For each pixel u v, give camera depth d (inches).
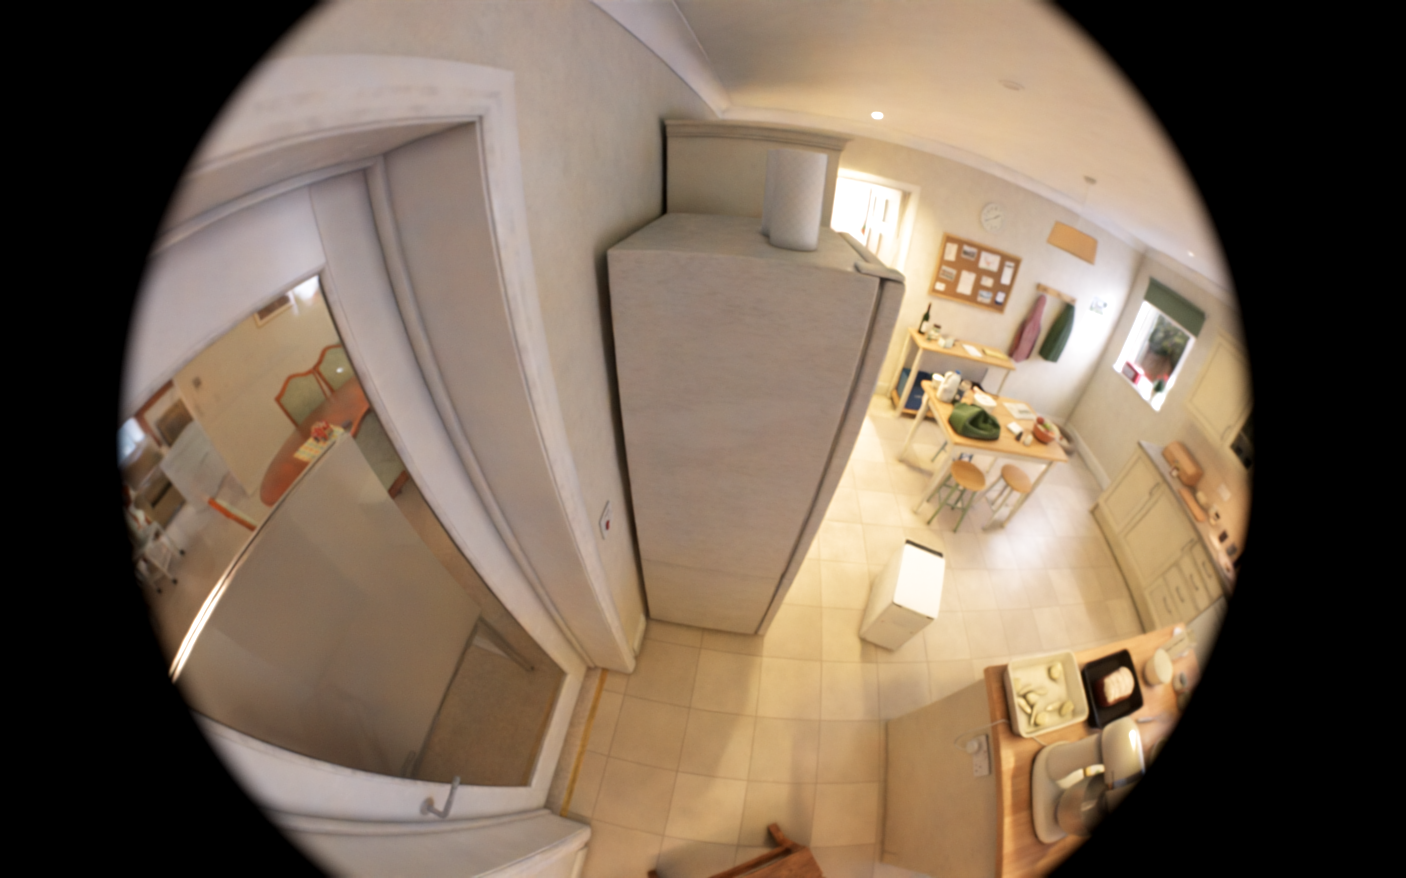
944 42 19.45
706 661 69.25
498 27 10.58
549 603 45.83
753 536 49.52
